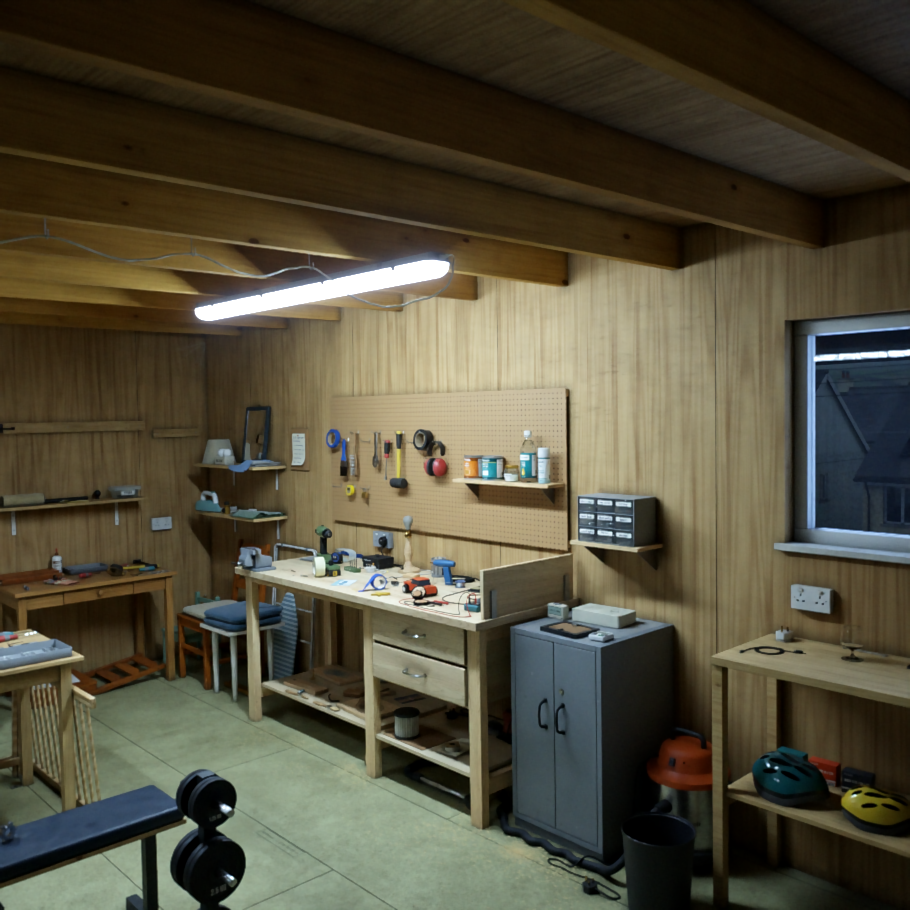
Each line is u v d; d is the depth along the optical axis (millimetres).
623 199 2417
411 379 4916
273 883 3328
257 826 3794
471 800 3767
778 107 1706
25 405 5797
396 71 1823
